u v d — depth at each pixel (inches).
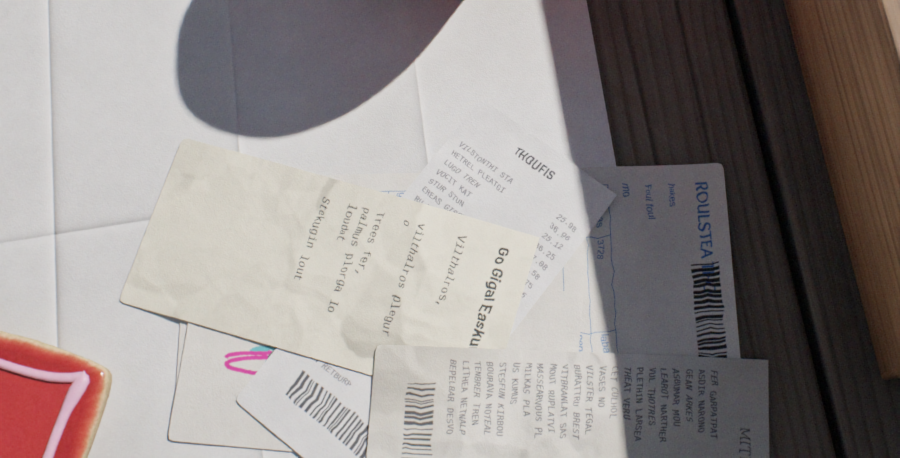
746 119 15.46
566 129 15.35
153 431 14.14
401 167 15.18
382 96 15.48
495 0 15.92
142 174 15.13
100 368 14.15
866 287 14.32
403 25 15.79
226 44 15.69
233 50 15.67
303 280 14.64
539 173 15.12
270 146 15.26
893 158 12.53
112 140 15.27
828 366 14.50
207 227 14.87
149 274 14.70
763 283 14.78
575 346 14.44
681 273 14.79
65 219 14.94
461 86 15.53
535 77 15.58
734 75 15.65
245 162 15.15
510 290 14.60
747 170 15.24
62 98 15.44
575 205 14.99
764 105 15.55
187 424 14.13
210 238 14.82
